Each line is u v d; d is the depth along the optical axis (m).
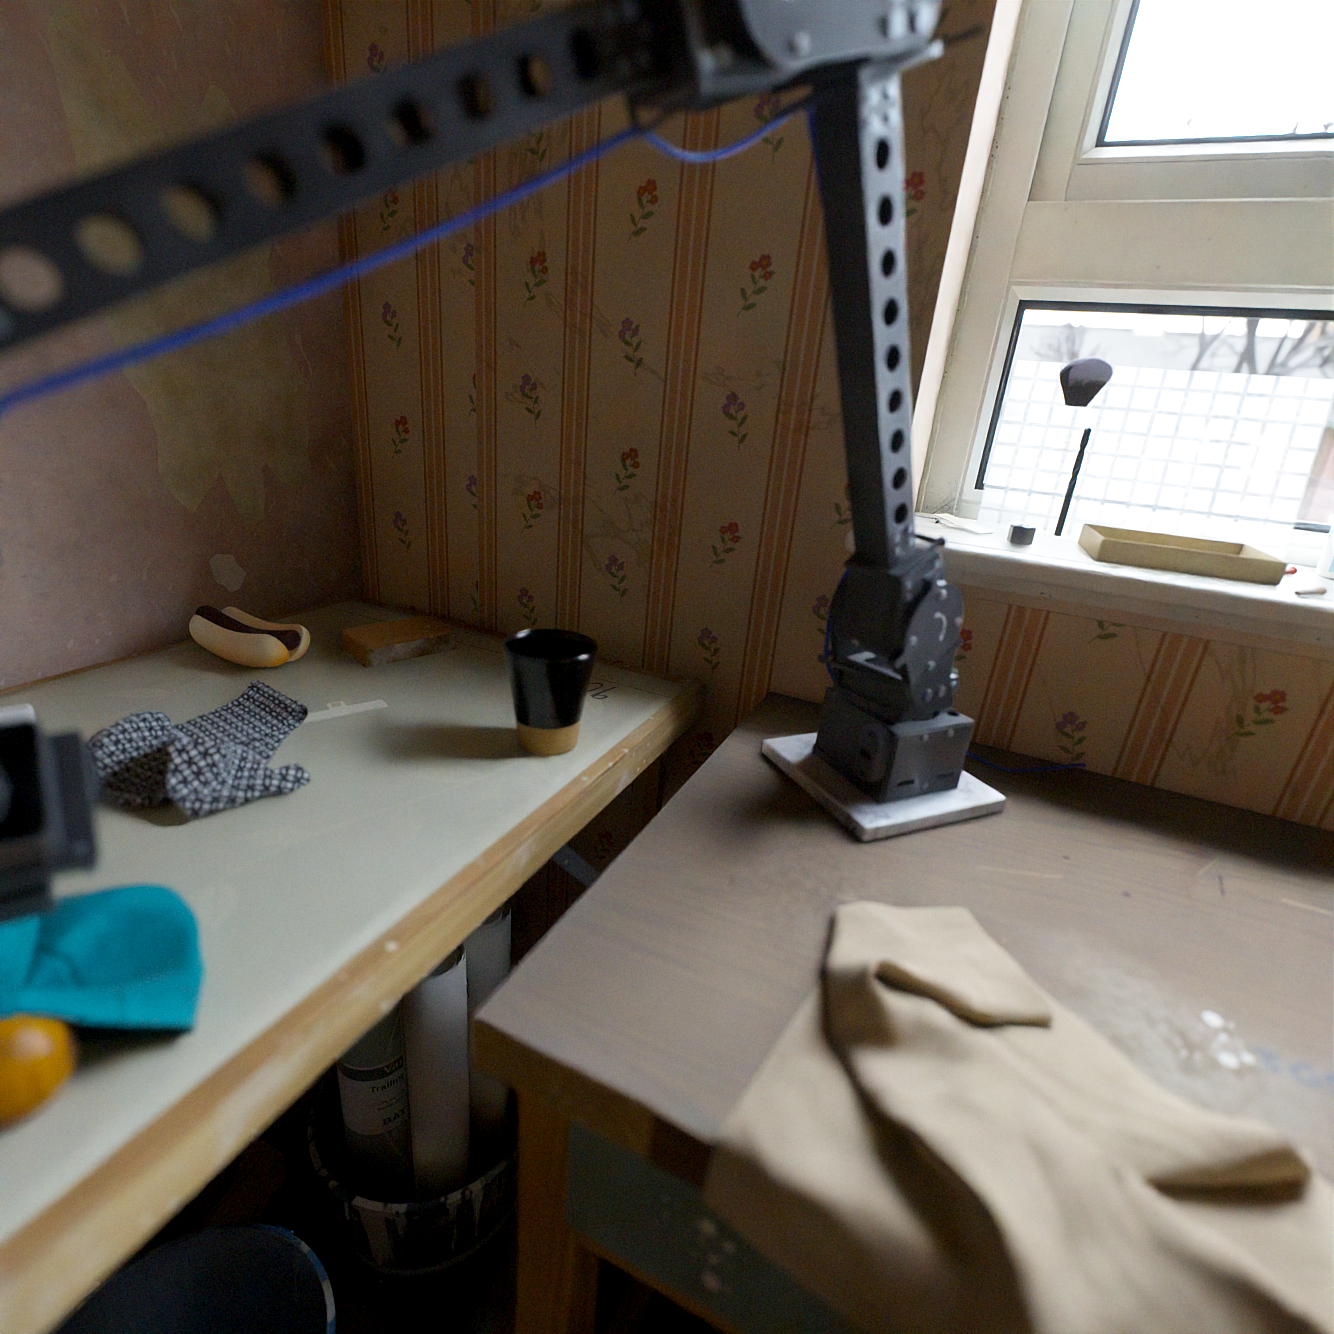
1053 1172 0.314
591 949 0.436
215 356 0.813
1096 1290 0.284
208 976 0.393
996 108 0.728
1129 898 0.529
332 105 0.242
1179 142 0.727
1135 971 0.458
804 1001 0.413
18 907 0.292
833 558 0.772
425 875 0.487
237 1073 0.342
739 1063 0.371
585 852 1.059
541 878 1.116
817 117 0.393
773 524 0.789
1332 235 0.681
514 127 0.277
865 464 0.496
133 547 0.781
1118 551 0.677
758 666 0.849
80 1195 0.288
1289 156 0.689
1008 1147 0.317
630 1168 0.408
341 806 0.553
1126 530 0.756
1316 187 0.688
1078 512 0.809
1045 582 0.667
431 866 0.496
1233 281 0.720
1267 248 0.703
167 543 0.813
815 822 0.589
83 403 0.709
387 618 0.969
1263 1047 0.410
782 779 0.651
